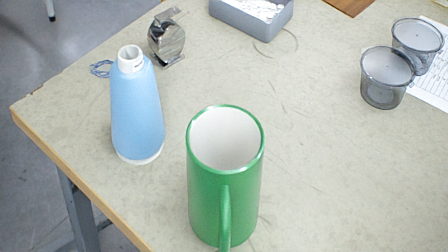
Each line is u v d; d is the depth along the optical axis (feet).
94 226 2.503
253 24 2.326
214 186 1.406
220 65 2.223
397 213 1.685
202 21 2.459
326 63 2.241
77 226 2.417
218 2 2.410
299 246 1.593
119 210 1.681
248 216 1.522
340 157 1.856
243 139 1.603
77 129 1.940
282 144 1.898
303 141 1.910
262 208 1.693
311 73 2.192
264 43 2.340
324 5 2.572
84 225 2.431
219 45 2.325
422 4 2.589
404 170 1.816
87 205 2.392
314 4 2.577
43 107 2.023
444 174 1.805
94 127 1.949
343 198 1.726
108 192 1.732
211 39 2.357
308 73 2.191
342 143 1.905
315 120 1.989
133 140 1.743
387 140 1.918
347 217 1.672
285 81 2.152
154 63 2.228
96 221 4.603
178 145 1.888
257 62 2.241
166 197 1.720
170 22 2.149
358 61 2.254
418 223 1.659
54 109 2.016
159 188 1.747
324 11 2.533
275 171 1.806
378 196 1.733
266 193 1.737
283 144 1.898
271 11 2.450
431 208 1.701
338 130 1.952
